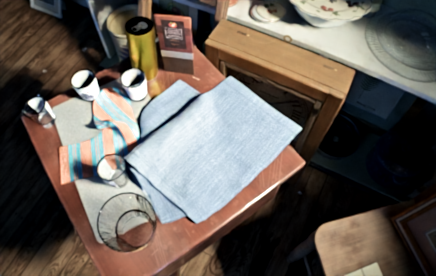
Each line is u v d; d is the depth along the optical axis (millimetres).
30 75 1629
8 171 1367
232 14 991
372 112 1364
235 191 566
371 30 964
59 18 1838
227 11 978
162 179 569
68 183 579
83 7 1879
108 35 1550
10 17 1860
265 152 604
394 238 805
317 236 813
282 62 857
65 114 648
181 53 645
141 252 522
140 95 641
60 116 646
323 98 836
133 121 636
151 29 580
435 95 846
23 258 1188
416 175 1281
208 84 684
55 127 636
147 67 645
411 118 1268
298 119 1025
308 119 941
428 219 734
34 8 1892
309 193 1319
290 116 1033
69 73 1630
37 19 1840
